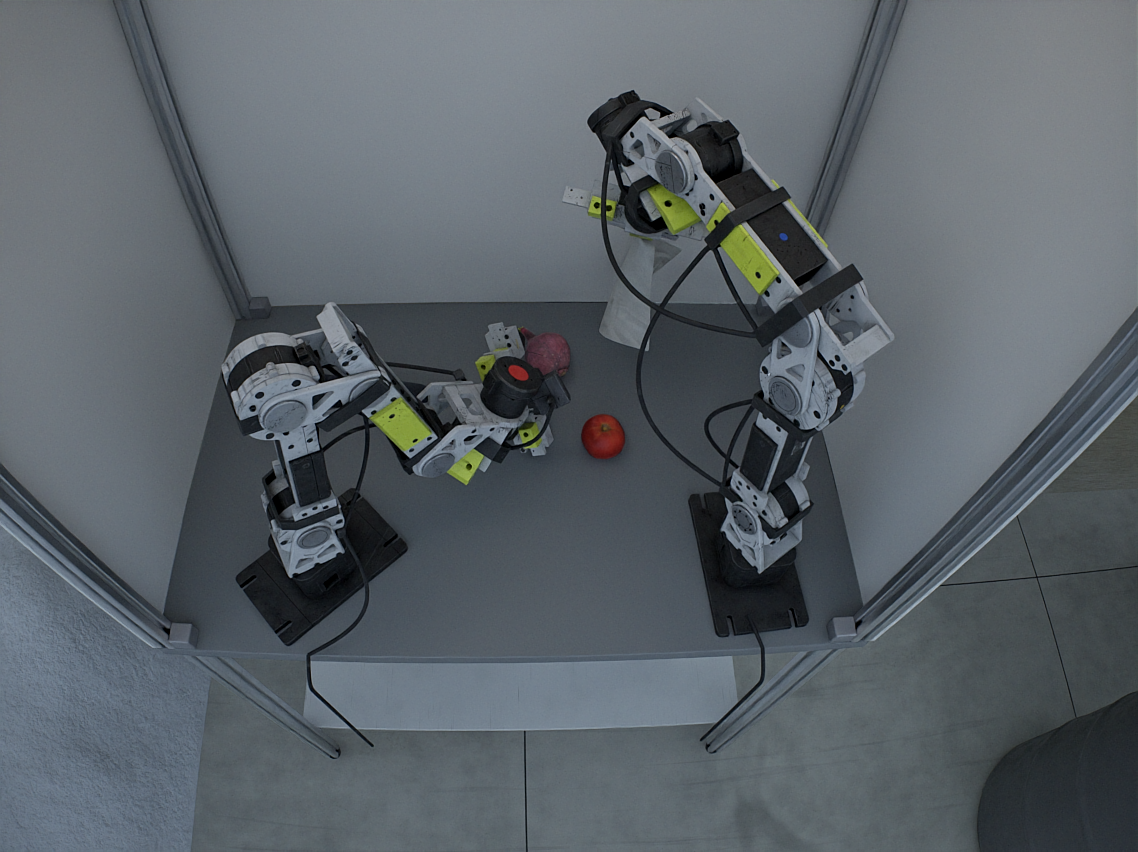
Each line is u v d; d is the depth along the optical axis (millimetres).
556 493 1062
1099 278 521
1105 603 1942
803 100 945
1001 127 638
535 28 853
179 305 998
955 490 755
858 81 887
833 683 1813
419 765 1666
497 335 1006
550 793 1646
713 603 968
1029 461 583
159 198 917
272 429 670
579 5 830
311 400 674
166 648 903
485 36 859
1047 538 2062
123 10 743
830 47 876
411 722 1509
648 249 964
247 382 643
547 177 1048
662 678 1586
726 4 830
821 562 1017
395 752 1680
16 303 620
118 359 830
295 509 797
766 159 1029
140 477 886
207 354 1102
